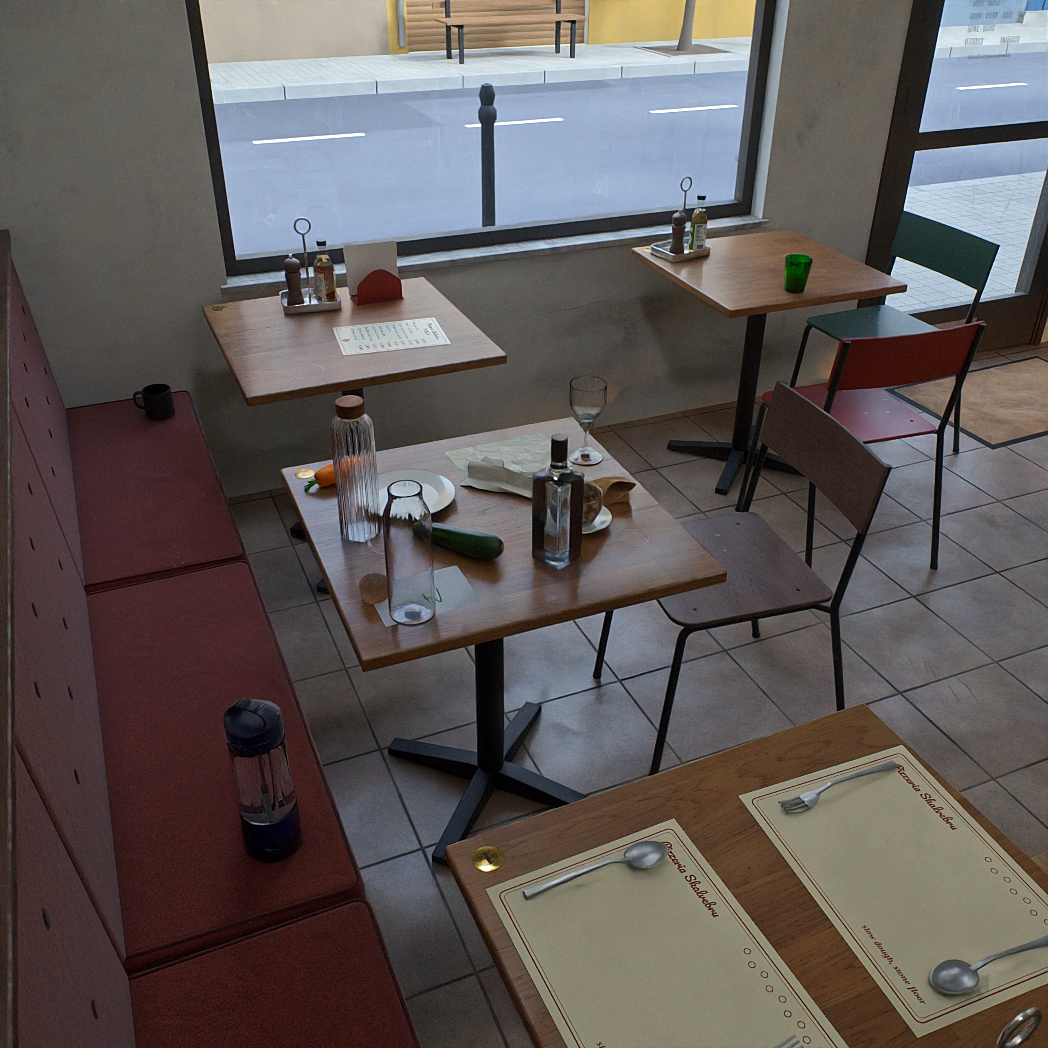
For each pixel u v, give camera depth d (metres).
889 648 2.915
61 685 1.688
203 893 1.649
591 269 3.725
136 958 1.554
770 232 3.779
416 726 2.631
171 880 1.670
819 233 4.051
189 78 2.910
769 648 2.910
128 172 2.966
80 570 2.362
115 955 1.478
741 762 1.498
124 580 2.391
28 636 1.537
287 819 1.668
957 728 2.640
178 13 2.822
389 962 1.548
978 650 2.911
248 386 2.594
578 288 3.742
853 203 4.046
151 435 3.003
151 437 2.992
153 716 1.996
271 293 3.304
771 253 3.564
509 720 2.654
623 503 2.120
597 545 1.985
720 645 2.922
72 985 1.188
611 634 2.959
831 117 3.813
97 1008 1.258
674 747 2.574
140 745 1.929
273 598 3.094
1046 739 2.609
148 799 1.816
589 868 1.311
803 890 1.308
